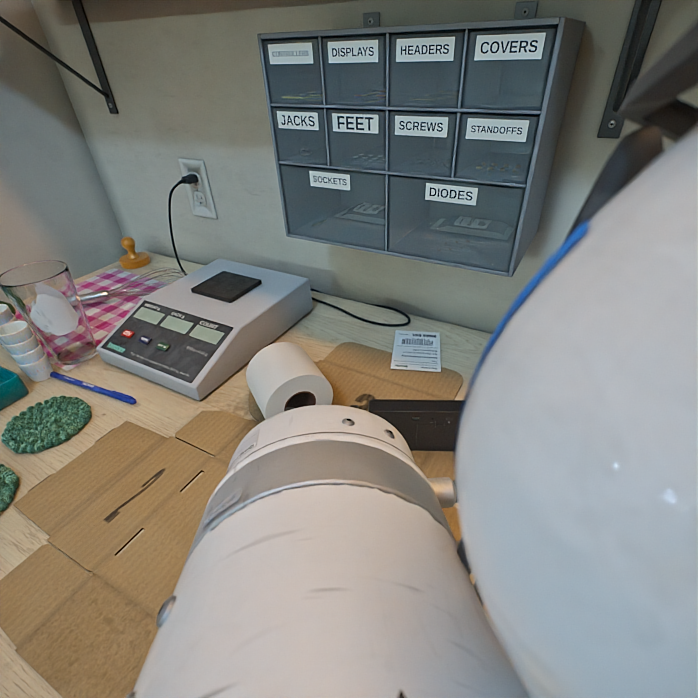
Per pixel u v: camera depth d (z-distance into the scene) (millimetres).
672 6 417
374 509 92
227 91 706
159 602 373
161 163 872
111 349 644
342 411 163
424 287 735
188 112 768
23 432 543
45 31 824
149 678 69
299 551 77
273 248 854
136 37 732
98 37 771
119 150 911
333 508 90
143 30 718
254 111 703
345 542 80
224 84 701
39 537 431
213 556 87
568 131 514
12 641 352
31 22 807
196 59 701
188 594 82
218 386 617
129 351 634
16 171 849
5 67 791
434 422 473
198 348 610
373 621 64
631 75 456
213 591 76
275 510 91
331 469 104
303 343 701
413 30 398
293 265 854
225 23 643
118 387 622
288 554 77
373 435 151
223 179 816
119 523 438
